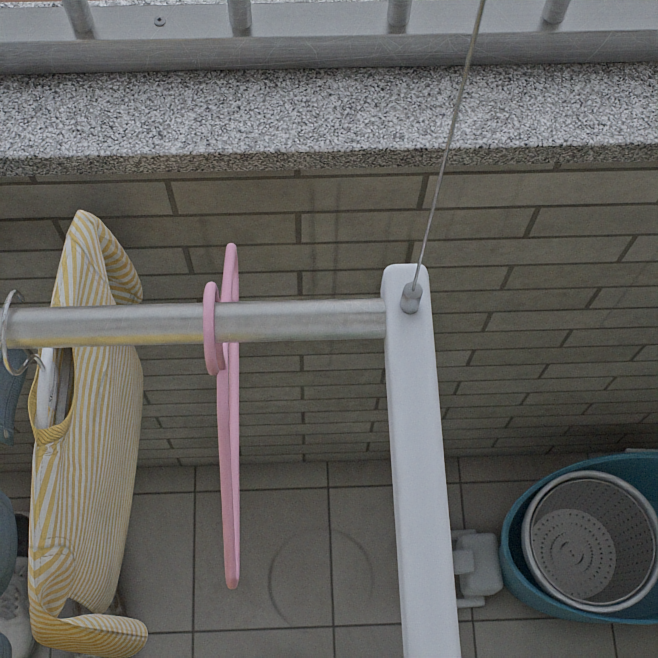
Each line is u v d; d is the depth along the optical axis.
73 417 0.702
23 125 0.767
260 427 1.566
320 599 1.699
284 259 0.993
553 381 1.402
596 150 0.780
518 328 1.200
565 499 1.619
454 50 0.777
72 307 0.569
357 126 0.773
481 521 1.757
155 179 0.836
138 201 0.870
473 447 1.740
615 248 0.999
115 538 0.831
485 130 0.774
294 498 1.766
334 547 1.734
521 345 1.257
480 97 0.785
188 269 1.006
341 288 1.066
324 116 0.776
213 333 0.559
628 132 0.776
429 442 0.533
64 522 0.658
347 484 1.777
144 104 0.777
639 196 0.898
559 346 1.266
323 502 1.764
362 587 1.709
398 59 0.784
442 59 0.787
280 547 1.732
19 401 1.393
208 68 0.786
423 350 0.554
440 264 1.018
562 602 1.480
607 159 0.793
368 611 1.693
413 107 0.781
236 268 0.790
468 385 1.404
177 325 0.564
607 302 1.133
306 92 0.784
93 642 0.707
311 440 1.653
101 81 0.784
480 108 0.781
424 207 0.902
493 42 0.769
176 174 0.830
